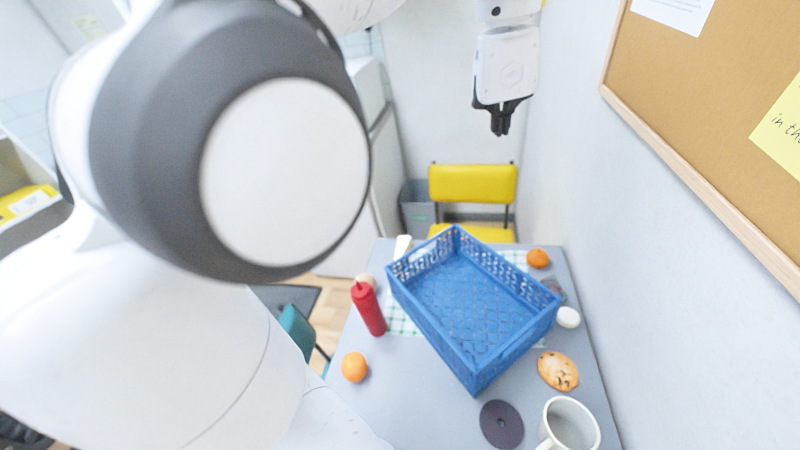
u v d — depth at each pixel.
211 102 0.075
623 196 0.520
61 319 0.109
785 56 0.238
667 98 0.385
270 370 0.191
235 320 0.167
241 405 0.170
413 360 0.674
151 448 0.143
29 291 0.110
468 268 0.840
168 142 0.073
